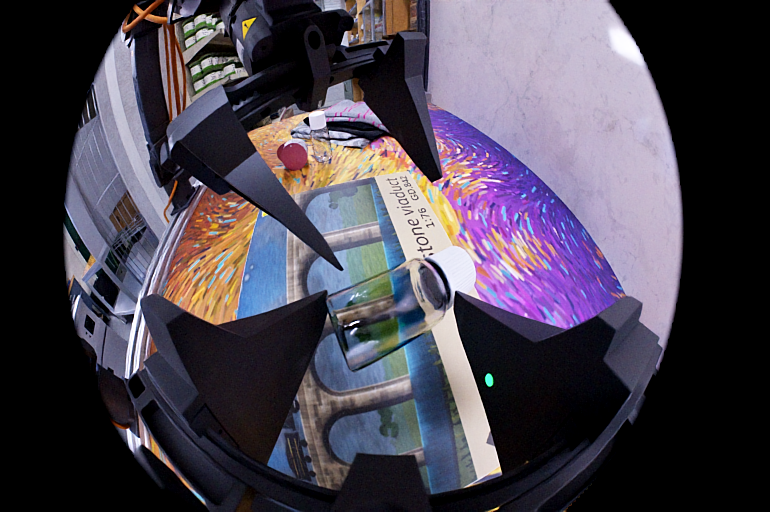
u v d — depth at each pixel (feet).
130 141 0.769
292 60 0.210
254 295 0.502
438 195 0.861
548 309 0.454
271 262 0.583
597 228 0.573
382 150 1.177
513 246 0.647
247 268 0.567
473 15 0.936
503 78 1.014
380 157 1.114
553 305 0.458
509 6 0.584
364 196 0.778
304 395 0.336
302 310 0.229
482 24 0.914
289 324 0.200
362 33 5.844
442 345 0.405
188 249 0.705
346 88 8.710
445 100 1.852
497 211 0.782
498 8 0.679
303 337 0.226
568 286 0.487
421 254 0.583
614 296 0.364
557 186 0.857
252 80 0.187
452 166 1.037
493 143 1.320
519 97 0.948
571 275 0.513
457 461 0.216
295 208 0.224
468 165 1.051
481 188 0.897
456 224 0.738
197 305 0.514
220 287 0.575
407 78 0.291
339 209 0.734
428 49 1.741
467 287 0.314
